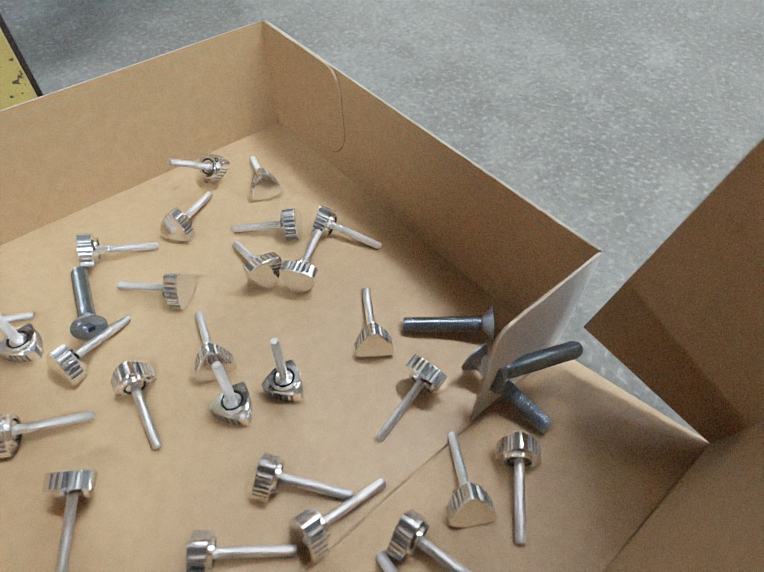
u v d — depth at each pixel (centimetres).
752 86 61.5
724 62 64.7
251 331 39.6
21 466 33.2
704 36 68.7
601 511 30.2
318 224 44.3
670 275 28.3
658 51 66.2
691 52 66.1
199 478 32.9
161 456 33.7
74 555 30.1
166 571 29.7
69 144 43.2
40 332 39.3
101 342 38.2
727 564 19.0
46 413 35.4
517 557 28.9
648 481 31.1
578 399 35.7
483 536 30.0
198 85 47.4
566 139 54.8
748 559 18.2
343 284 42.5
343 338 39.3
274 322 40.1
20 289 41.8
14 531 30.8
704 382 30.2
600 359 38.6
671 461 31.8
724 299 26.5
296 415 35.5
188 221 44.5
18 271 42.9
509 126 56.1
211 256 44.1
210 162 48.0
